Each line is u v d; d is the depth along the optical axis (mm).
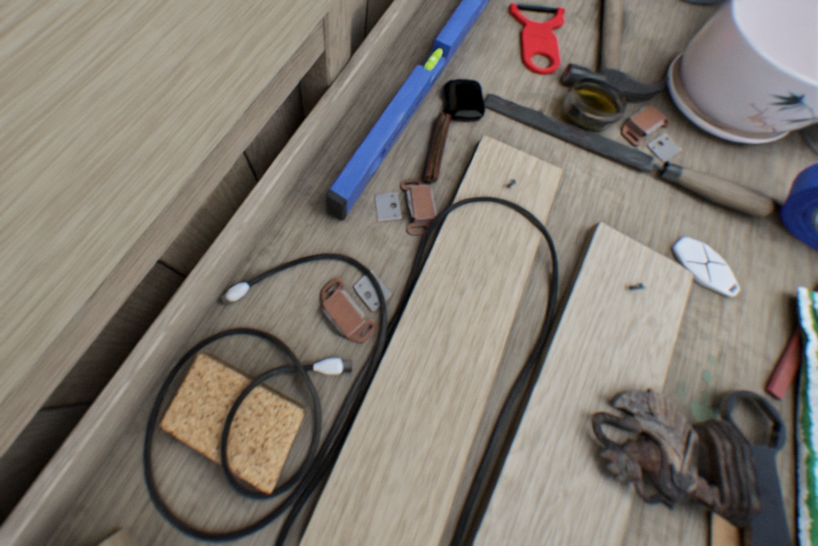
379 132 470
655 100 549
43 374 269
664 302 413
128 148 218
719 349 410
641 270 427
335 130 532
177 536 348
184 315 378
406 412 371
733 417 384
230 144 347
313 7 328
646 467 340
